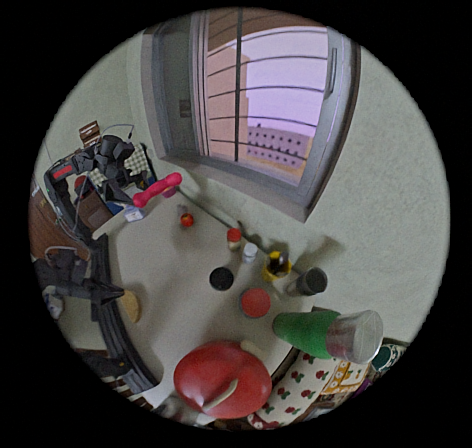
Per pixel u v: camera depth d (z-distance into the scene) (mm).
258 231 411
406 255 78
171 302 276
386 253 123
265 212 333
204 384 71
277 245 383
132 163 741
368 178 112
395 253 103
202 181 466
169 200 644
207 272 363
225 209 473
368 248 159
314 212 226
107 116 442
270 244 407
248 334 228
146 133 628
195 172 467
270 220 338
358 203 145
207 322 248
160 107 492
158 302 266
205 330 230
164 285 311
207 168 497
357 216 156
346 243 199
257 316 178
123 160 186
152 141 630
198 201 619
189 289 315
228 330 236
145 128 589
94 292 100
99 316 129
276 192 361
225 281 253
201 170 481
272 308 282
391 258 114
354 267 205
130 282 288
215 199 480
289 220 289
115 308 191
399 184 69
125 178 200
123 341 115
